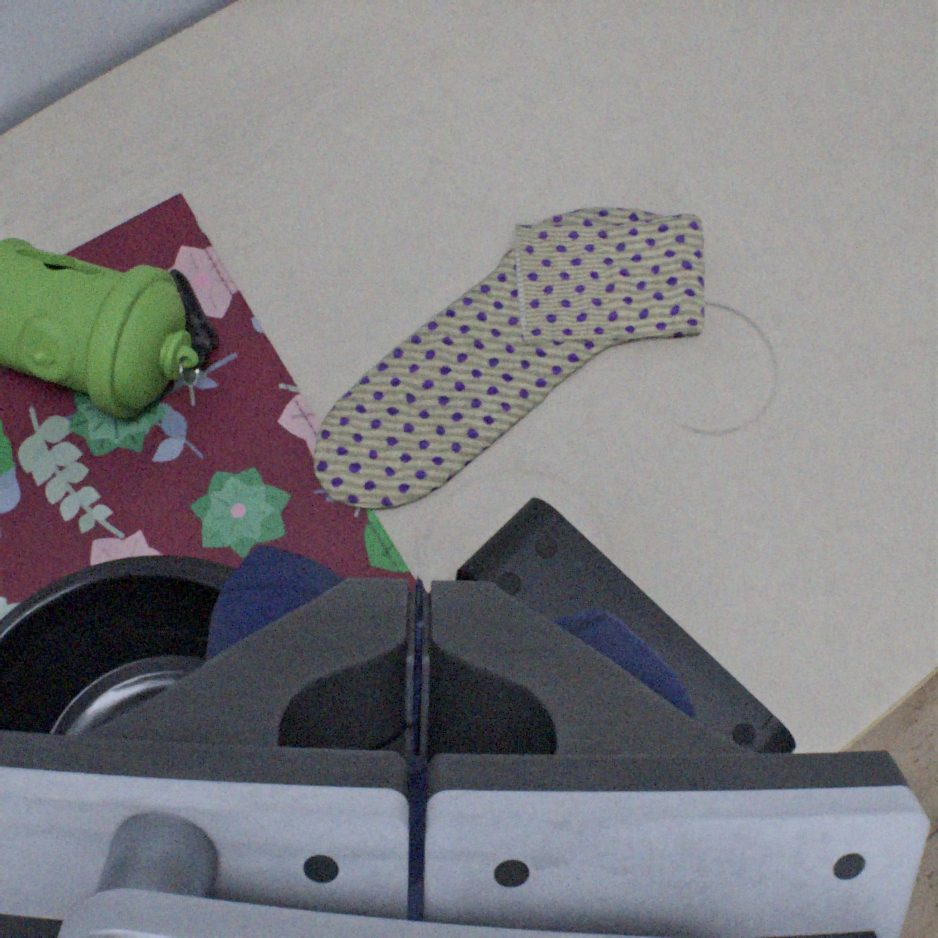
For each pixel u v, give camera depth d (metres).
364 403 0.547
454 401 0.549
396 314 0.567
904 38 0.635
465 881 0.104
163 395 0.546
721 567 0.532
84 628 0.476
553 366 0.557
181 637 0.490
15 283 0.503
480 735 0.153
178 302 0.519
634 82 0.615
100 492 0.530
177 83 0.607
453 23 0.624
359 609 0.166
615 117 0.607
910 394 0.563
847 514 0.542
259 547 0.445
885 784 0.108
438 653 0.156
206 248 0.571
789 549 0.536
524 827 0.103
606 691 0.145
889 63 0.628
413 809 0.212
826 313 0.575
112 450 0.537
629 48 0.623
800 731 0.509
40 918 0.105
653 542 0.535
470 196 0.589
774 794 0.106
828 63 0.626
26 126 0.597
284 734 0.139
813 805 0.105
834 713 0.512
